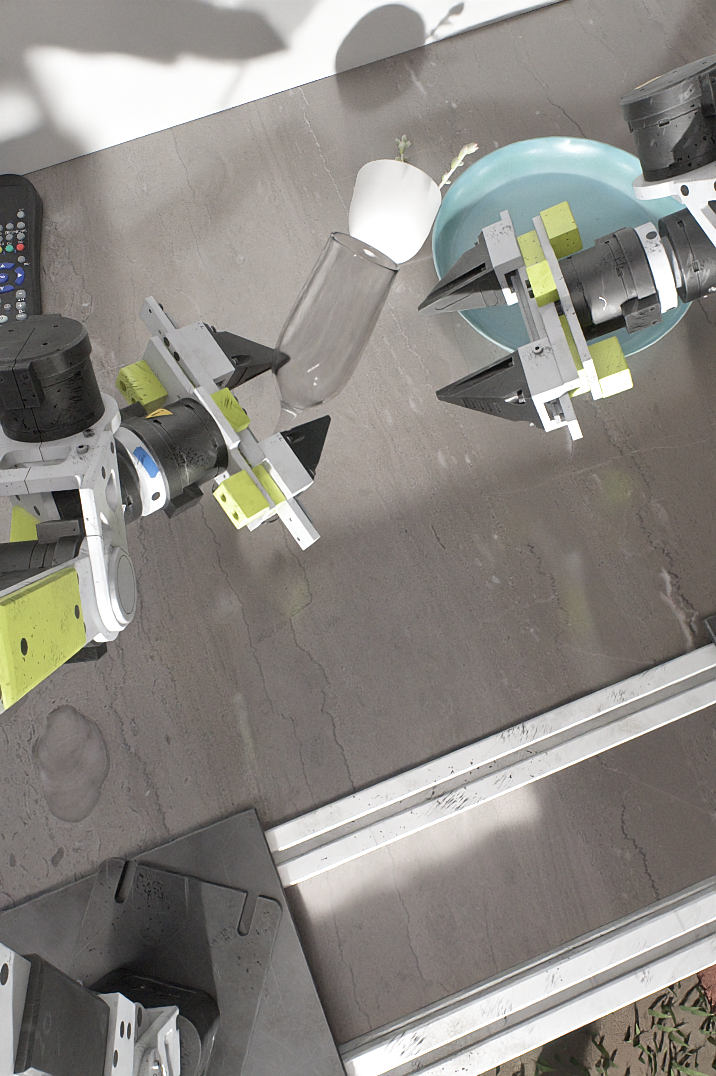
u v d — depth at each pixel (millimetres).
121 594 418
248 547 672
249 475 531
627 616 651
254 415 707
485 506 680
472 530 674
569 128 797
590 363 497
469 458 693
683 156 470
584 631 647
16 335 438
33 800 614
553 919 585
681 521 674
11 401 416
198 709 632
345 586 661
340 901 590
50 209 775
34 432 439
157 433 500
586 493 682
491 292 583
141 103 765
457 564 665
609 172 765
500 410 530
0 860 601
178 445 507
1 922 546
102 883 543
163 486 503
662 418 702
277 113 806
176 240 763
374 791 574
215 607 657
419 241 710
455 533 673
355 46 798
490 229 581
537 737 584
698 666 598
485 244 578
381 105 808
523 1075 1175
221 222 768
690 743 621
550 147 763
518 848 600
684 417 702
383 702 632
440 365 720
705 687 593
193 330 550
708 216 456
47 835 606
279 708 632
